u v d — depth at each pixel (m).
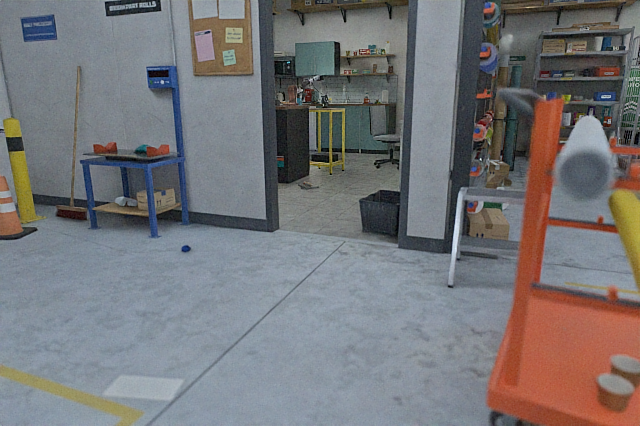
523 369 1.478
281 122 5.188
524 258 1.203
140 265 2.769
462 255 2.916
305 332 1.974
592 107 6.882
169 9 3.271
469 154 2.764
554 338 1.666
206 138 3.447
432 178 2.862
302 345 1.871
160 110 3.549
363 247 3.080
